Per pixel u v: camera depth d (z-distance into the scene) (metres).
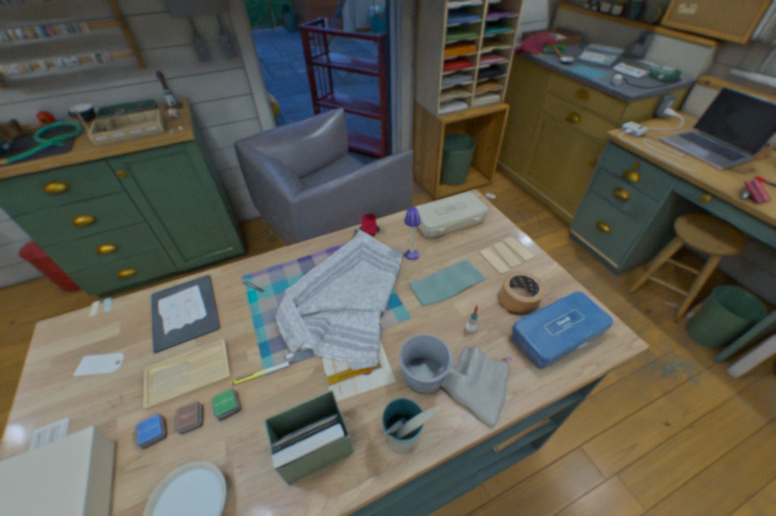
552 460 1.436
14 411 0.736
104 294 2.065
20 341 1.878
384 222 1.142
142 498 0.624
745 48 1.734
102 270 1.895
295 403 0.737
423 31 2.110
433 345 0.761
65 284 2.058
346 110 2.893
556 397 0.737
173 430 0.703
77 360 0.816
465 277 0.962
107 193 1.662
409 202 1.987
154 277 2.131
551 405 1.000
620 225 1.962
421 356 0.795
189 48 1.781
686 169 1.579
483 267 0.996
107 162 1.587
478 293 0.931
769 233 1.385
